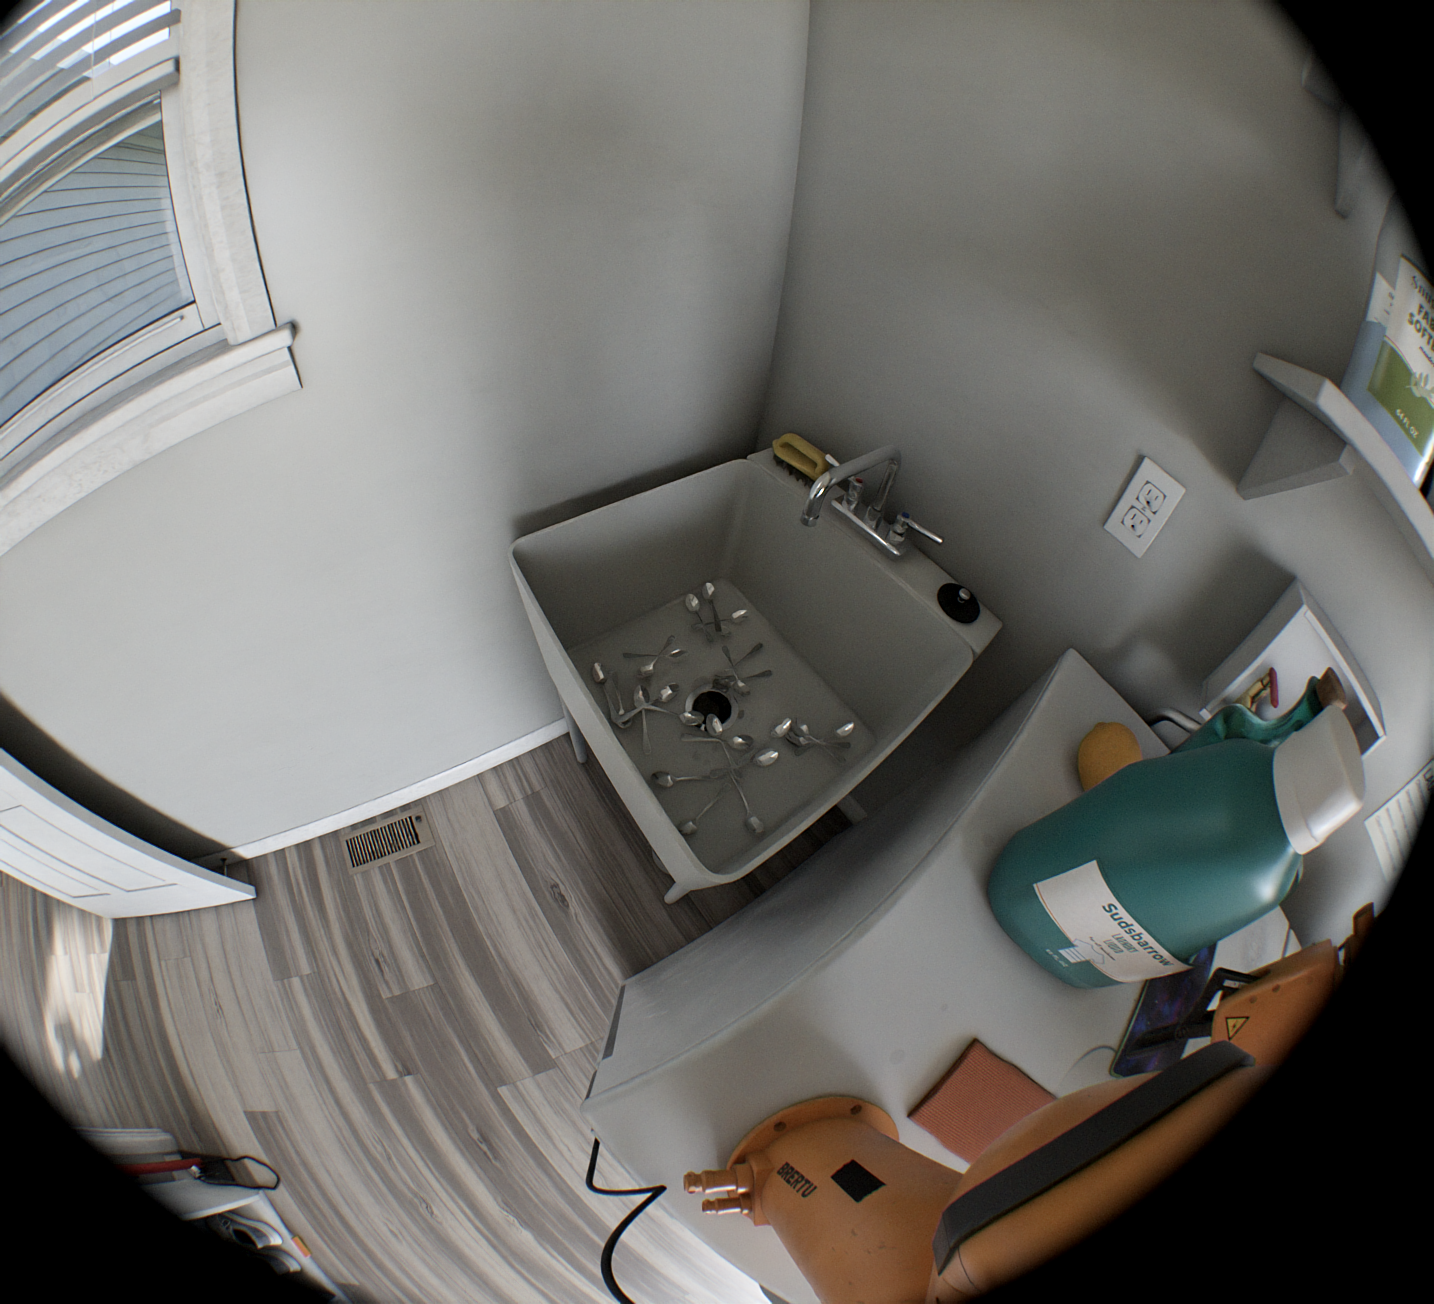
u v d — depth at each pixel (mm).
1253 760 86
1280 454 145
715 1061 182
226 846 803
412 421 579
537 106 402
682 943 895
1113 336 337
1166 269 241
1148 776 155
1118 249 284
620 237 575
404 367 529
